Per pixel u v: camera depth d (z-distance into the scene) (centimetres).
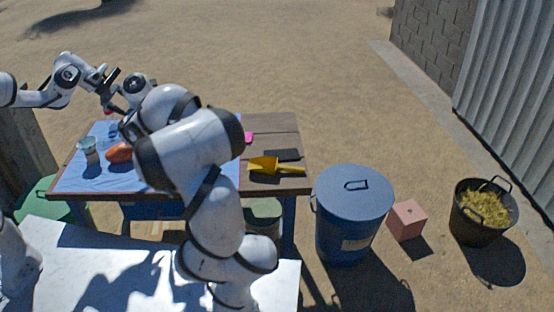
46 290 99.0
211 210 54.4
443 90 357.1
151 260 112.9
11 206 204.3
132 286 103.6
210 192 54.8
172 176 54.2
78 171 127.7
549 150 187.9
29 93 96.7
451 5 319.9
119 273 107.6
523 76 209.9
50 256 111.3
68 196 117.3
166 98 59.3
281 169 124.9
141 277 106.8
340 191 157.0
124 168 129.4
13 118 160.4
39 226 123.3
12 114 159.3
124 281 105.1
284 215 134.4
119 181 122.9
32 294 97.0
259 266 72.6
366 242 162.4
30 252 102.8
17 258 97.7
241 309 84.7
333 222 154.6
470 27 291.5
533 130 203.5
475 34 261.8
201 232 58.4
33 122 179.9
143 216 131.6
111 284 103.7
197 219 56.2
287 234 142.3
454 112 314.8
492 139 251.0
